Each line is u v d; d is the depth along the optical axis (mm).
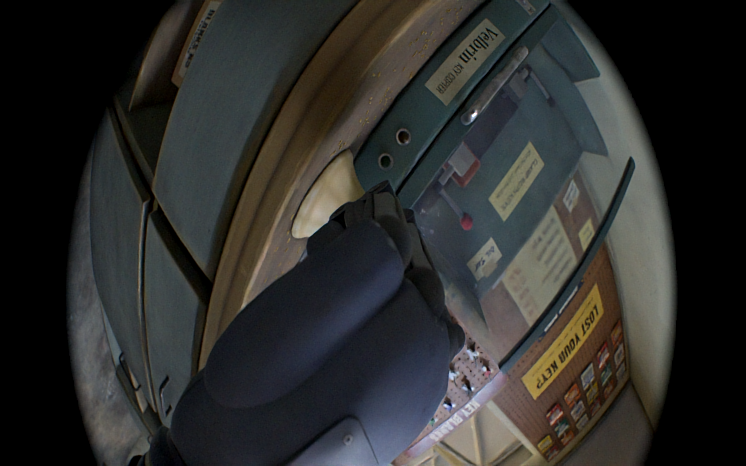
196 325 232
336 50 113
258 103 139
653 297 304
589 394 815
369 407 64
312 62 118
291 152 143
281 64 126
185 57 222
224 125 147
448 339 84
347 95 126
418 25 108
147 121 214
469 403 944
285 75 129
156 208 213
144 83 170
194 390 52
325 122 133
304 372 58
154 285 232
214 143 153
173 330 251
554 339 776
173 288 222
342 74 120
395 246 66
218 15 99
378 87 153
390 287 66
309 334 57
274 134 140
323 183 183
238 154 155
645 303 382
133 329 310
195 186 170
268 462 51
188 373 278
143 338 311
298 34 115
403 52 132
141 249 226
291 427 55
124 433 913
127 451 963
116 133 154
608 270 610
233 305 197
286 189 153
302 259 346
